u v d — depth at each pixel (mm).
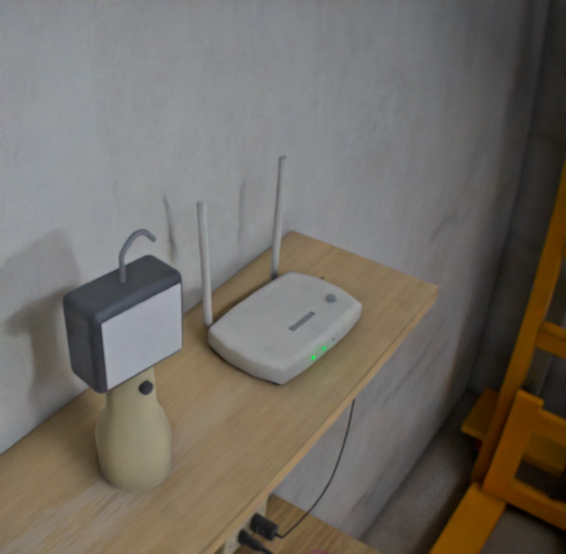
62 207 669
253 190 908
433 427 2430
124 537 646
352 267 945
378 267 942
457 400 2620
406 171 1306
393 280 918
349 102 1026
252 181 898
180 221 815
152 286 581
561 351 1853
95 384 596
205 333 859
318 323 815
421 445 2380
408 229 1428
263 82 836
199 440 731
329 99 976
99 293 575
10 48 555
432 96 1283
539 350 2265
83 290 579
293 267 952
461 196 1659
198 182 813
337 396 764
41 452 731
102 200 706
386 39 1050
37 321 702
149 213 768
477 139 1611
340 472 1703
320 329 807
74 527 658
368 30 993
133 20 641
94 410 773
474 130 1567
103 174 693
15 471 714
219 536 642
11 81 569
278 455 708
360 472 1855
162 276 588
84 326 566
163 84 706
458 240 1775
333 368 798
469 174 1652
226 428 741
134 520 660
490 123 1659
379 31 1022
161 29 673
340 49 949
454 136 1463
